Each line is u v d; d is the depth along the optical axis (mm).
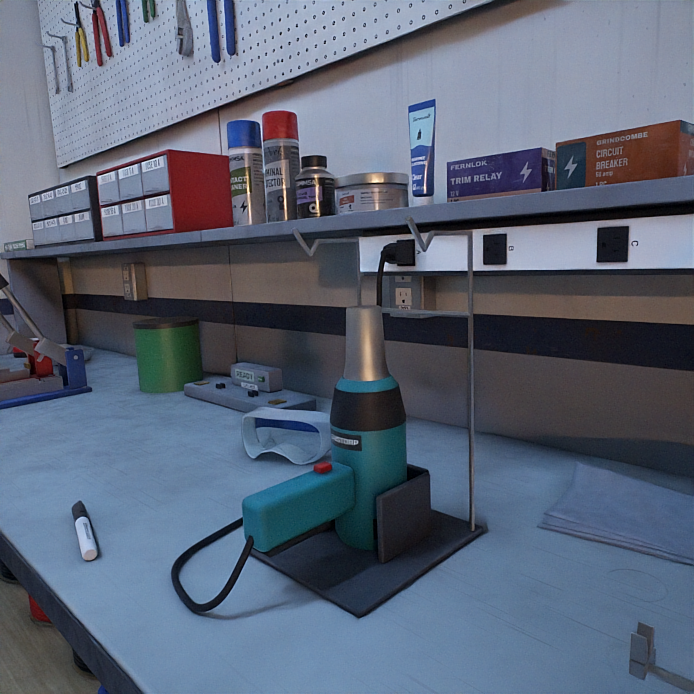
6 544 645
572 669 411
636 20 709
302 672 419
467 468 796
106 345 2040
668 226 517
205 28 1301
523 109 828
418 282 952
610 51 735
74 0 1758
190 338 1347
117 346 1973
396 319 1057
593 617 467
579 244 576
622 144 576
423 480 584
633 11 710
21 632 1560
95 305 2058
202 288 1524
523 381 891
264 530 484
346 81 1059
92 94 1765
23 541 637
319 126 1126
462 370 970
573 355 828
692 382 724
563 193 568
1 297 2023
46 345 1329
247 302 1387
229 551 597
